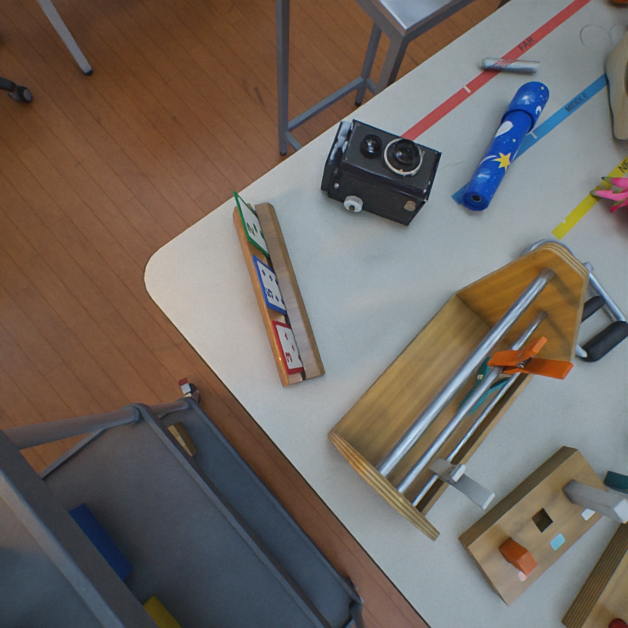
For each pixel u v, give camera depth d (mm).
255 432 1147
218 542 633
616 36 616
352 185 451
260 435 1147
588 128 574
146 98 1307
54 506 311
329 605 945
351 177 436
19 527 296
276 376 449
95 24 1337
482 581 434
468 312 481
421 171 434
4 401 1080
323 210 496
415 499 380
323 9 1467
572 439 479
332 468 437
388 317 480
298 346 437
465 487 346
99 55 1316
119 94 1298
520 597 436
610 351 508
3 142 1219
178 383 1146
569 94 582
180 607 609
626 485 443
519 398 481
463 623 423
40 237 1177
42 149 1230
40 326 1129
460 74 564
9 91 1178
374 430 439
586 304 498
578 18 613
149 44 1348
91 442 637
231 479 971
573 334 373
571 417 484
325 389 453
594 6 622
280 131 1201
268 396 444
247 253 445
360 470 265
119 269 1188
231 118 1332
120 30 1344
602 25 616
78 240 1190
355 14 1481
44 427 395
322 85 1402
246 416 1152
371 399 446
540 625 433
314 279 477
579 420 485
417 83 551
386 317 479
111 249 1197
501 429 470
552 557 425
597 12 620
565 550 428
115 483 630
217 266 465
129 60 1327
